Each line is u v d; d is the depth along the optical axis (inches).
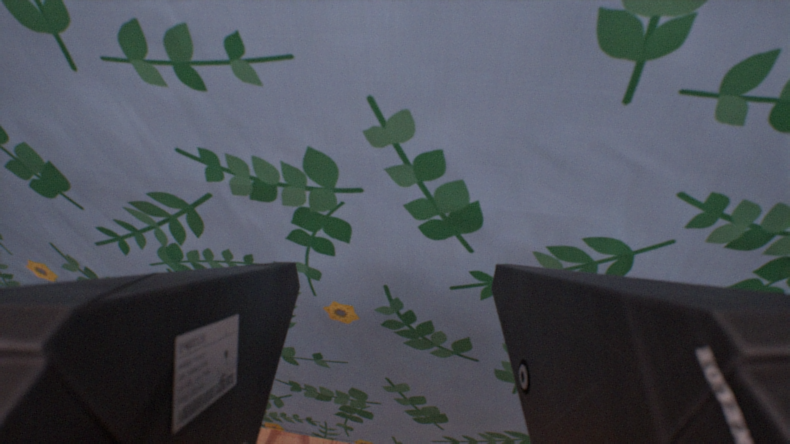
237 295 3.19
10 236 10.24
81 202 8.88
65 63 6.59
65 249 10.22
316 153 7.00
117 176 8.15
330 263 8.88
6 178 8.76
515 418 12.37
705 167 6.02
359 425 14.67
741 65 5.04
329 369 12.16
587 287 2.64
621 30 5.01
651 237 7.04
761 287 7.39
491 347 10.04
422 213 7.52
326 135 6.73
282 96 6.38
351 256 8.62
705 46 4.97
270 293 4.04
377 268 8.75
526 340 3.86
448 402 12.36
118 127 7.31
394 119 6.34
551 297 3.25
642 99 5.52
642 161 6.13
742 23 4.74
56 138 7.73
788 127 5.44
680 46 5.02
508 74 5.60
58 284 2.26
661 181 6.30
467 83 5.77
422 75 5.80
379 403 13.17
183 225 8.83
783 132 5.49
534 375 3.62
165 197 8.34
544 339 3.39
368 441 15.59
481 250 7.90
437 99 6.01
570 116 5.85
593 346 2.54
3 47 6.56
